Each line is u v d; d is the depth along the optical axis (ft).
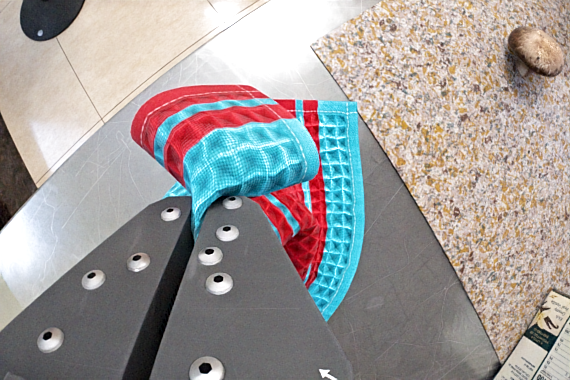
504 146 0.687
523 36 0.579
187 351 0.165
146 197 0.691
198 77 0.672
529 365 0.638
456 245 0.704
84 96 3.684
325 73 0.675
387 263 0.710
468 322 0.728
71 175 0.683
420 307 0.721
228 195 0.322
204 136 0.306
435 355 0.734
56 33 3.557
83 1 3.547
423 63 0.669
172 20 3.630
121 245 0.250
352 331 0.723
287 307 0.196
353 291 0.714
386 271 0.712
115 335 0.170
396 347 0.729
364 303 0.717
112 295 0.200
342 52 0.665
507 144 0.686
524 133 0.685
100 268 0.224
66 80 3.659
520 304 0.722
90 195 0.688
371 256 0.708
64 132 3.715
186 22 3.636
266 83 0.675
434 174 0.689
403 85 0.673
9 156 3.721
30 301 0.708
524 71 0.637
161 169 0.686
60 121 3.702
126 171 0.685
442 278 0.716
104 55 3.646
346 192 0.688
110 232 0.696
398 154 0.685
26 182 3.756
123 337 0.170
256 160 0.320
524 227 0.704
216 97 0.367
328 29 0.667
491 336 0.727
